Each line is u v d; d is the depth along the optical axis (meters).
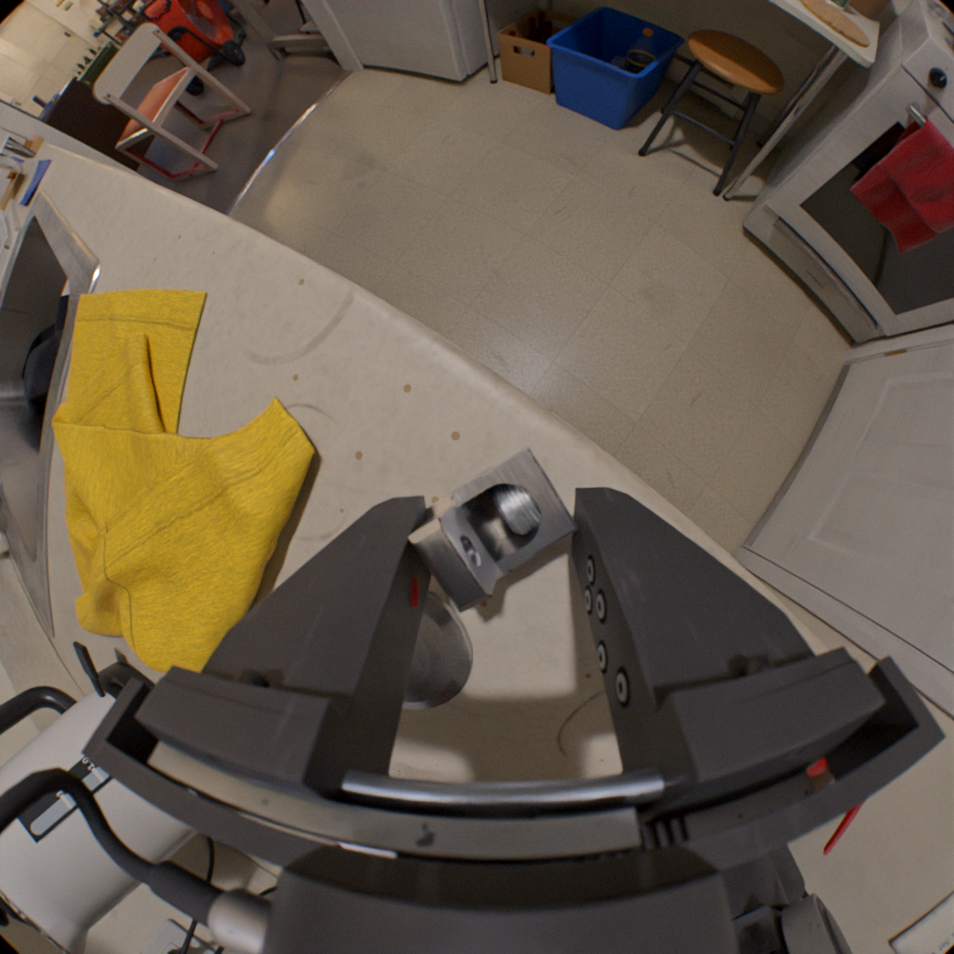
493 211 0.948
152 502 0.138
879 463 0.562
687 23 0.465
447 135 0.923
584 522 0.093
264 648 0.056
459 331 1.010
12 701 0.099
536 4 0.627
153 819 0.112
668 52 0.520
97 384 0.149
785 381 0.886
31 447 0.295
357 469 0.136
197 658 0.133
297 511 0.142
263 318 0.134
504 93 0.868
